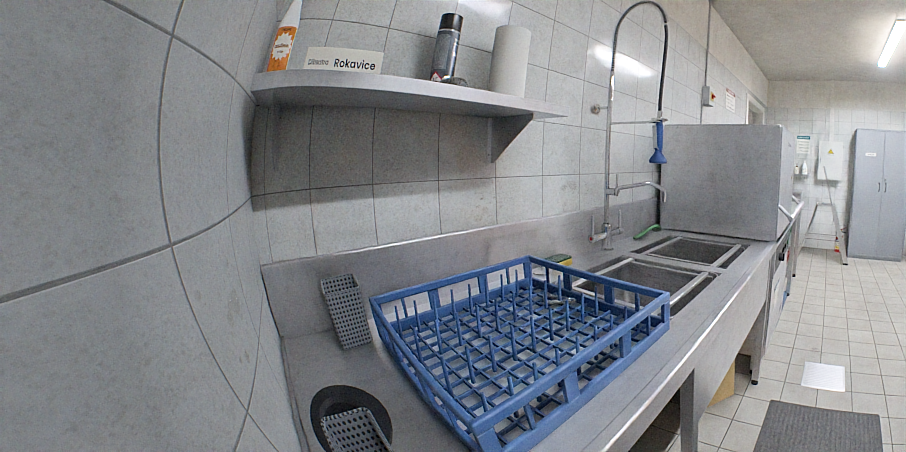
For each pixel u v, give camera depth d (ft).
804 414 4.442
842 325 7.604
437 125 2.213
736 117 10.928
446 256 2.267
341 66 0.963
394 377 1.057
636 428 1.308
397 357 1.113
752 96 12.941
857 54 10.893
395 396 0.922
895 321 7.602
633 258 4.073
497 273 2.813
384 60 1.599
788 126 15.860
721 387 4.849
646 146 5.689
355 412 0.382
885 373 5.382
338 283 1.177
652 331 2.083
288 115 0.705
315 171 1.095
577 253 3.994
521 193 3.224
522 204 3.244
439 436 0.840
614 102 4.699
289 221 0.786
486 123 2.720
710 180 5.598
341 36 1.106
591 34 4.011
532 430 1.032
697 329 2.264
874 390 4.896
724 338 2.924
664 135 5.863
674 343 2.107
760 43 10.867
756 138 5.269
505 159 2.988
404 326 1.540
